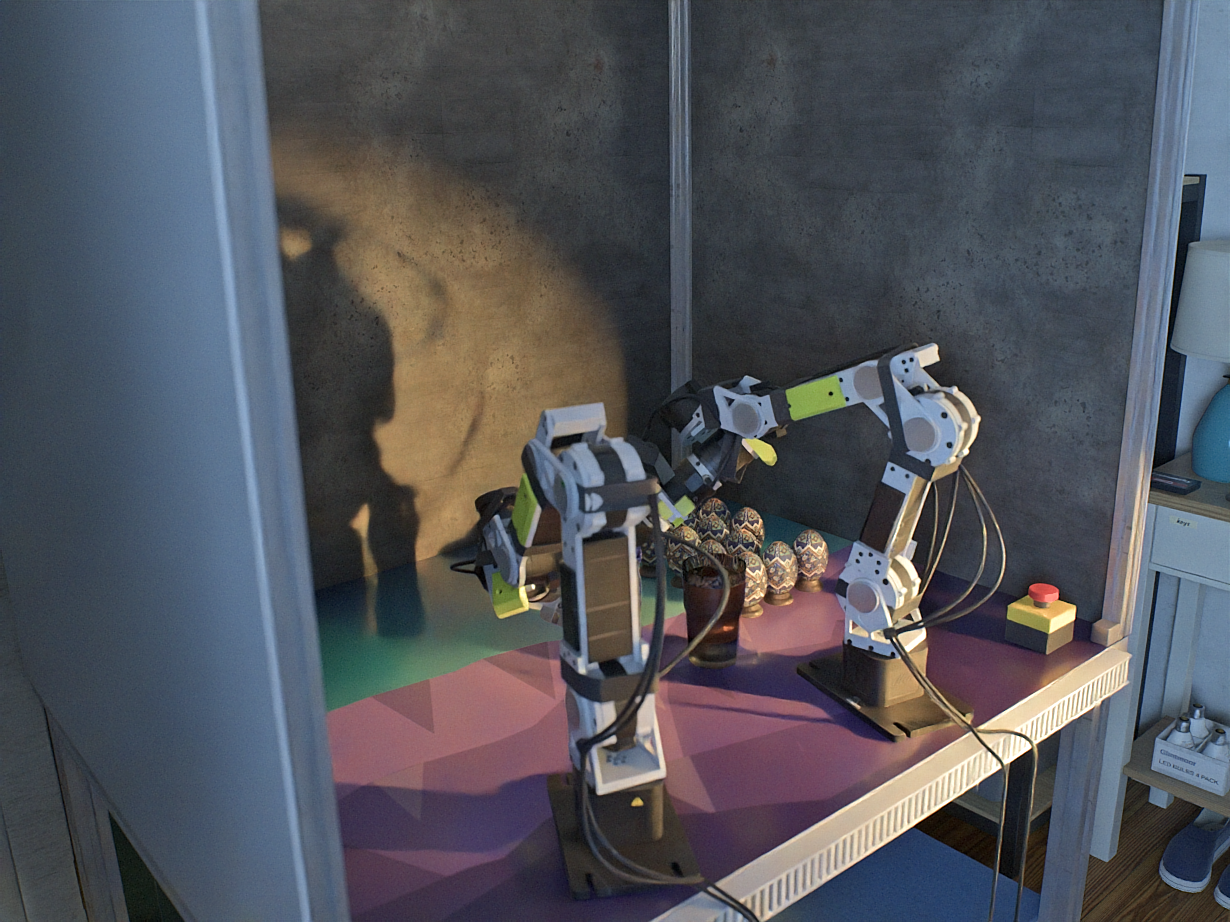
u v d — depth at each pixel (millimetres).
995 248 1667
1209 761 2091
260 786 830
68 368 1029
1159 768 2168
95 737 1270
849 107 1818
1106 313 1554
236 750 858
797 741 1372
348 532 1854
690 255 2164
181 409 798
